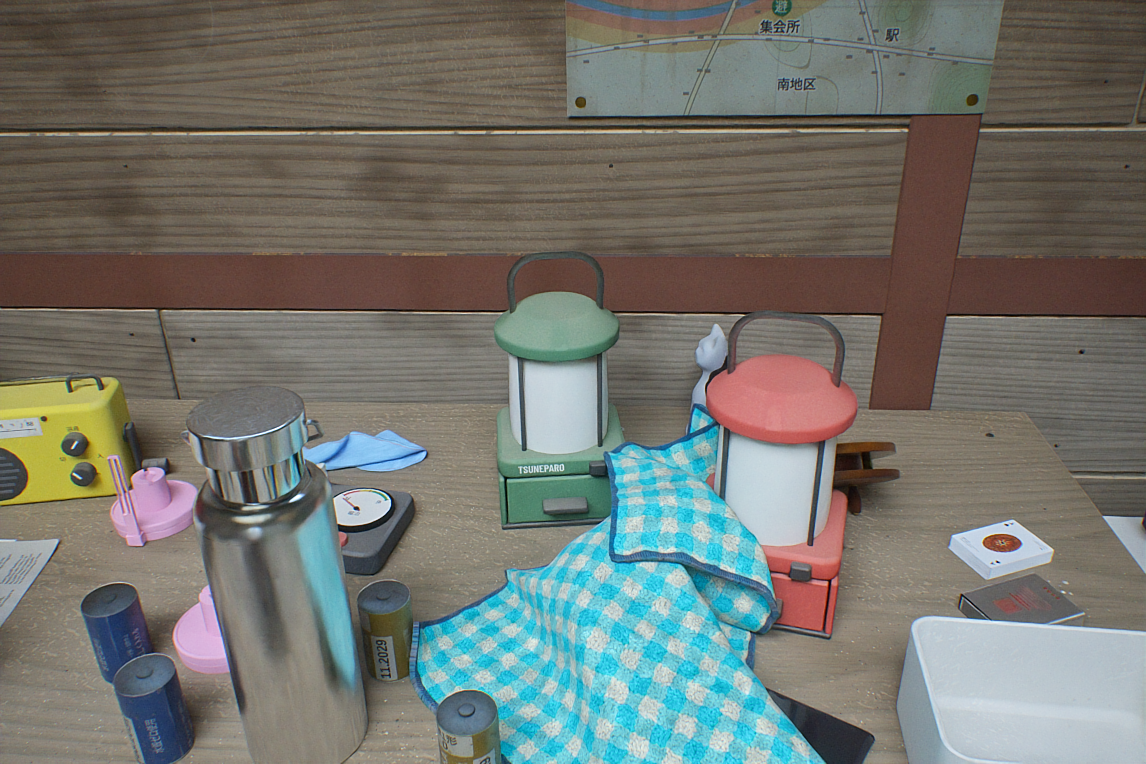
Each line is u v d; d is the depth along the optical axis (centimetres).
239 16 82.4
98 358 99.0
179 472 86.8
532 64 82.7
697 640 58.8
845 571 72.4
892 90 81.2
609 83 82.4
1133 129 82.1
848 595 69.9
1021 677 58.4
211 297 94.7
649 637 58.2
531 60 82.5
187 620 66.7
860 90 81.4
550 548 75.6
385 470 86.0
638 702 55.7
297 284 93.4
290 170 88.4
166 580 72.9
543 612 64.1
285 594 50.1
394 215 89.8
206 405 49.4
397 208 89.5
